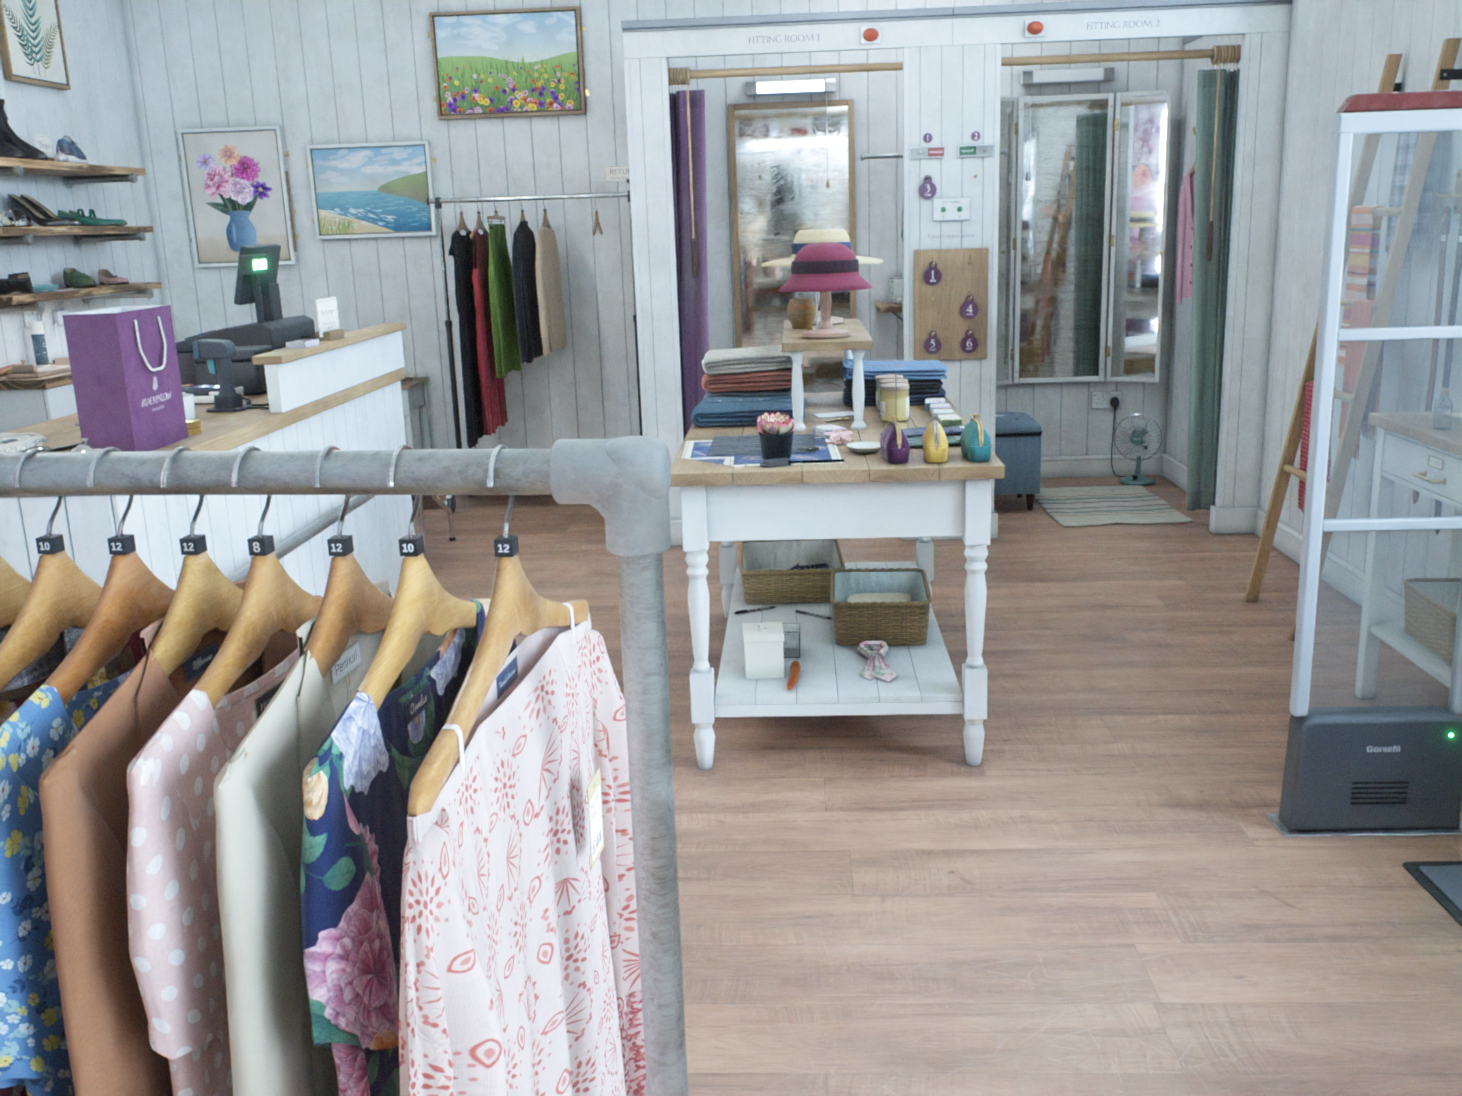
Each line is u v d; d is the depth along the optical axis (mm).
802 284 3555
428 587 988
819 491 3122
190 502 2842
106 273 6069
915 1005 2289
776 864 2805
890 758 3332
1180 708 3597
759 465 3143
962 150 5163
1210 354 5425
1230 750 3310
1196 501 5538
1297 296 4987
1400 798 2829
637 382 6428
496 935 913
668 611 4659
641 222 5290
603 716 1185
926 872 2749
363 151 6496
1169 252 6467
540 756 1005
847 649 3599
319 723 923
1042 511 6003
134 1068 894
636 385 6750
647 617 940
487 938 885
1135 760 3269
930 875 2736
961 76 5099
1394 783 2822
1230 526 5468
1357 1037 2159
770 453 3194
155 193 6624
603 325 6683
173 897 849
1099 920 2541
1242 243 5203
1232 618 4361
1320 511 2711
